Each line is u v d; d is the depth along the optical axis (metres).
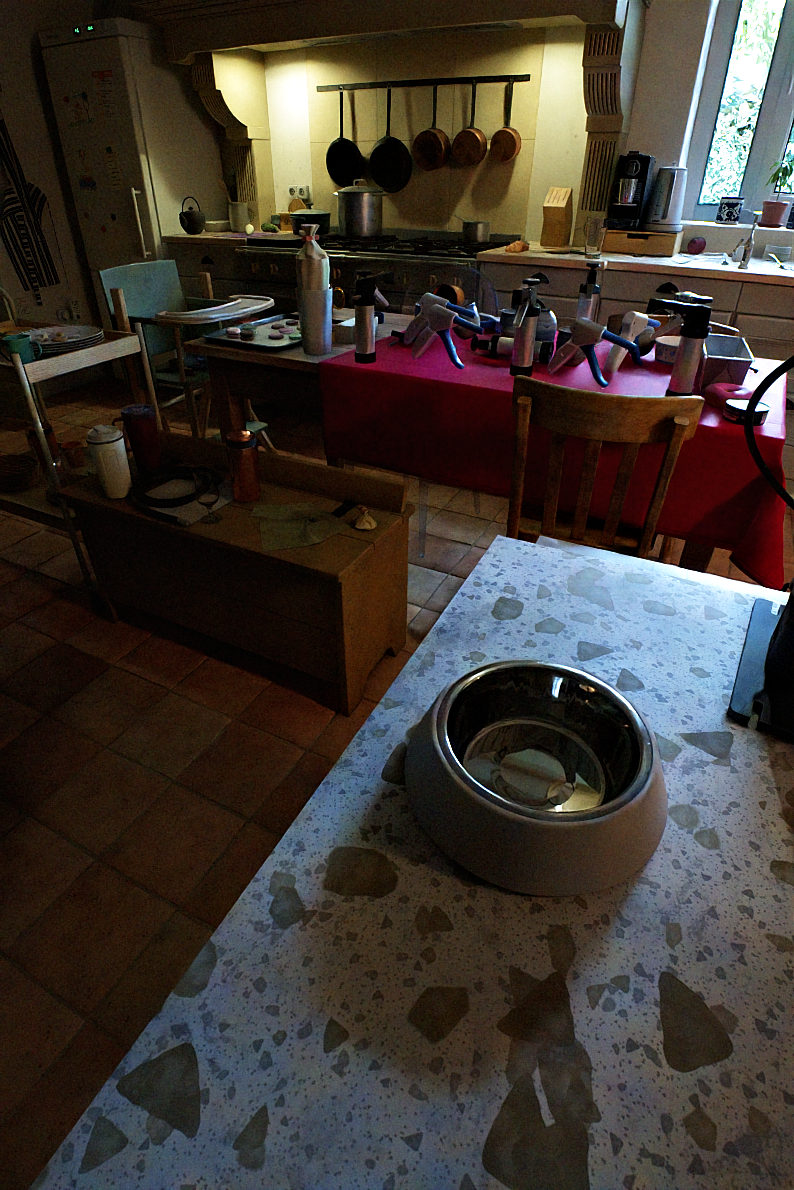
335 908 0.399
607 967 0.368
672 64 2.474
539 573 0.737
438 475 1.583
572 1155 0.293
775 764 0.498
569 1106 0.310
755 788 0.478
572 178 2.861
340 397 1.606
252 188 3.372
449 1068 0.325
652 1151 0.293
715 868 0.422
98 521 1.646
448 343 1.532
